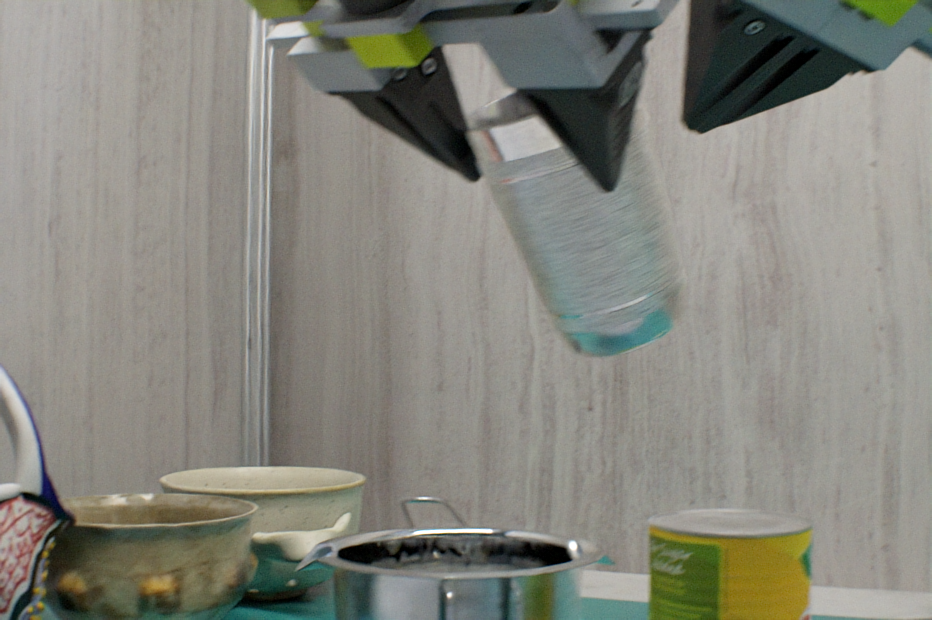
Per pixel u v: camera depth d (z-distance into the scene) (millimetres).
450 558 681
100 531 655
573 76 375
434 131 474
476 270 1020
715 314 935
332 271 1078
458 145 483
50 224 871
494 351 1011
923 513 865
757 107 449
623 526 960
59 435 877
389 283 1054
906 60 879
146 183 972
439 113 474
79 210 899
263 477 946
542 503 990
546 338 993
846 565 887
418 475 1037
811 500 900
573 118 402
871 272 887
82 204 902
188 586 671
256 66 1102
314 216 1088
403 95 460
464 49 1031
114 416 934
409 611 559
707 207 940
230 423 1077
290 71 1104
